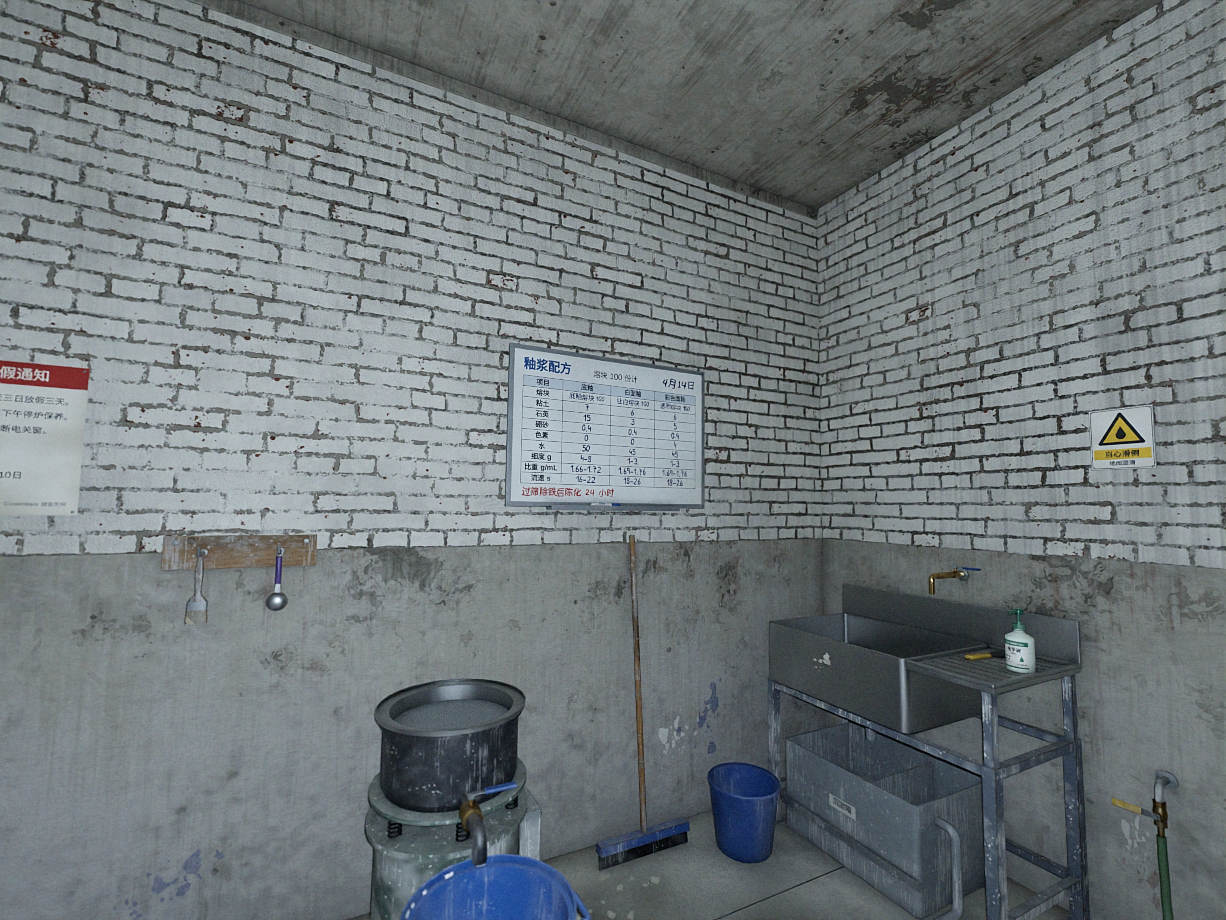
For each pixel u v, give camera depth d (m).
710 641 2.463
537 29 1.860
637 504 2.312
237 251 1.726
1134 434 1.736
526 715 2.057
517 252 2.156
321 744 1.747
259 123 1.776
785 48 1.923
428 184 2.013
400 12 1.803
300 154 1.825
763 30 1.852
